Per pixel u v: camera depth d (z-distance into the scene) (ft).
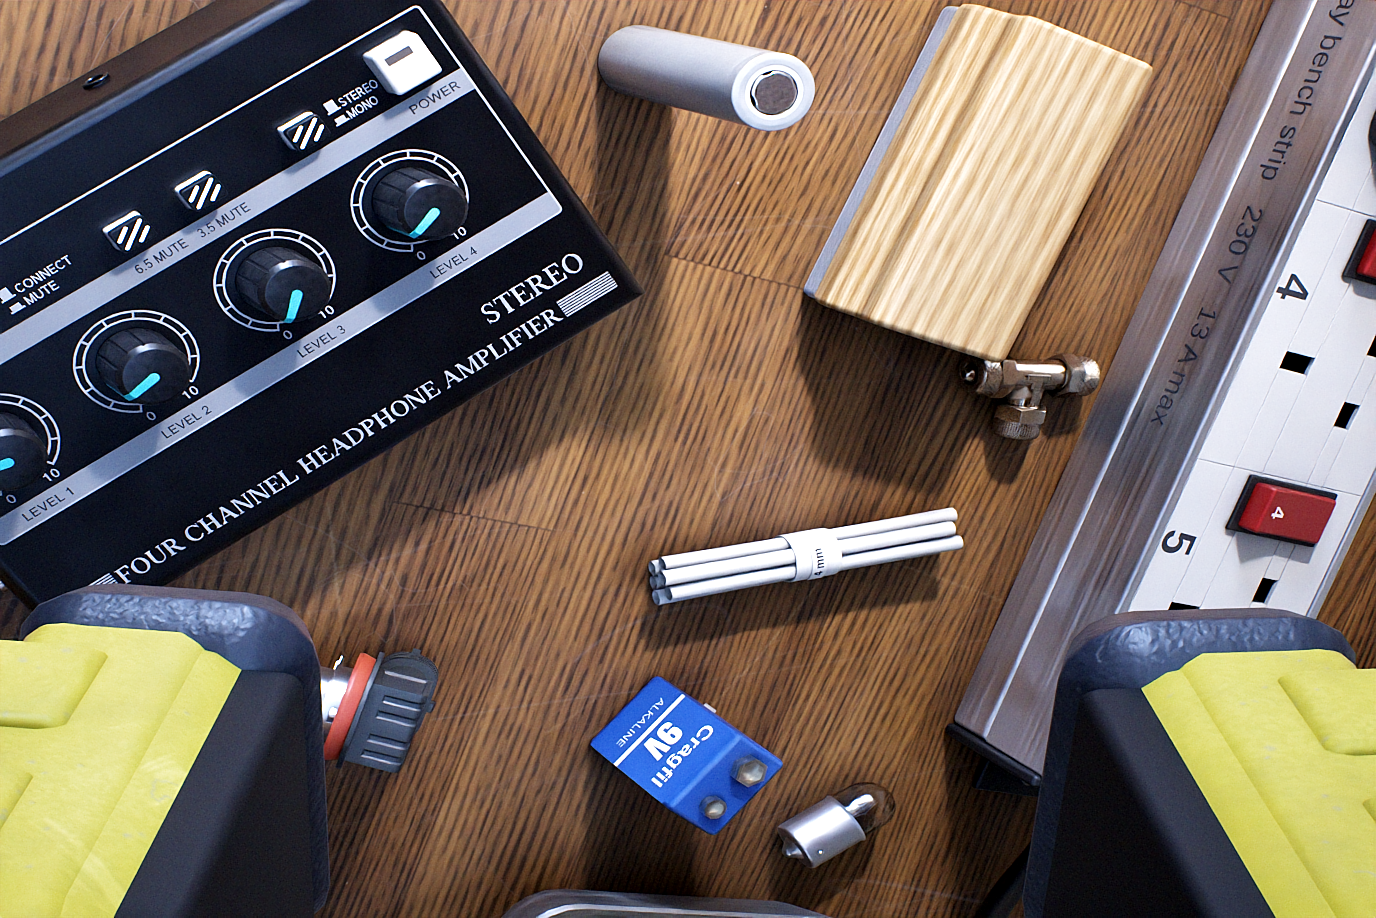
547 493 1.908
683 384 1.924
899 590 2.078
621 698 2.001
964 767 2.173
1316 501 2.028
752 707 2.058
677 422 1.933
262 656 0.376
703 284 1.900
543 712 1.976
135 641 0.374
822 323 1.956
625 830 2.048
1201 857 0.336
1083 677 0.382
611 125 1.823
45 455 1.575
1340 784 0.345
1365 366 2.019
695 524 1.973
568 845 2.030
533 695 1.966
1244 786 0.347
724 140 1.865
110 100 1.564
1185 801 0.349
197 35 1.601
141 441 1.647
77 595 0.383
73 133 1.558
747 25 1.840
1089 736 0.373
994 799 2.200
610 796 2.030
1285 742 0.355
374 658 1.829
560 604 1.947
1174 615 0.387
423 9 1.623
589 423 1.902
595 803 2.027
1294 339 1.979
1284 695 0.367
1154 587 2.009
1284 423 2.005
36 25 1.630
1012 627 2.107
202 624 0.378
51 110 1.598
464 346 1.719
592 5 1.784
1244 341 1.956
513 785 1.988
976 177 1.839
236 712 0.364
